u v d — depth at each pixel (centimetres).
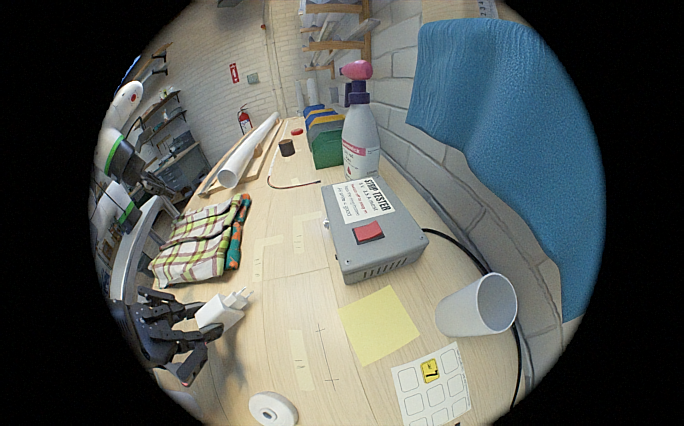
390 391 8.5
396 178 35.1
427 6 7.4
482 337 10.5
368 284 18.5
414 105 15.4
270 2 51.3
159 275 14.6
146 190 14.3
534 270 8.8
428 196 30.7
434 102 12.2
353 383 9.7
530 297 8.5
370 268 15.6
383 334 13.3
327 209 20.2
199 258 18.7
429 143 25.9
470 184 19.1
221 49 79.5
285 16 78.2
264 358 11.2
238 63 105.7
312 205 29.8
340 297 17.4
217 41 67.2
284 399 7.2
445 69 8.6
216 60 87.6
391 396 8.0
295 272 20.0
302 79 151.5
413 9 10.6
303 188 34.1
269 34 92.0
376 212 19.3
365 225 17.7
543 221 5.2
